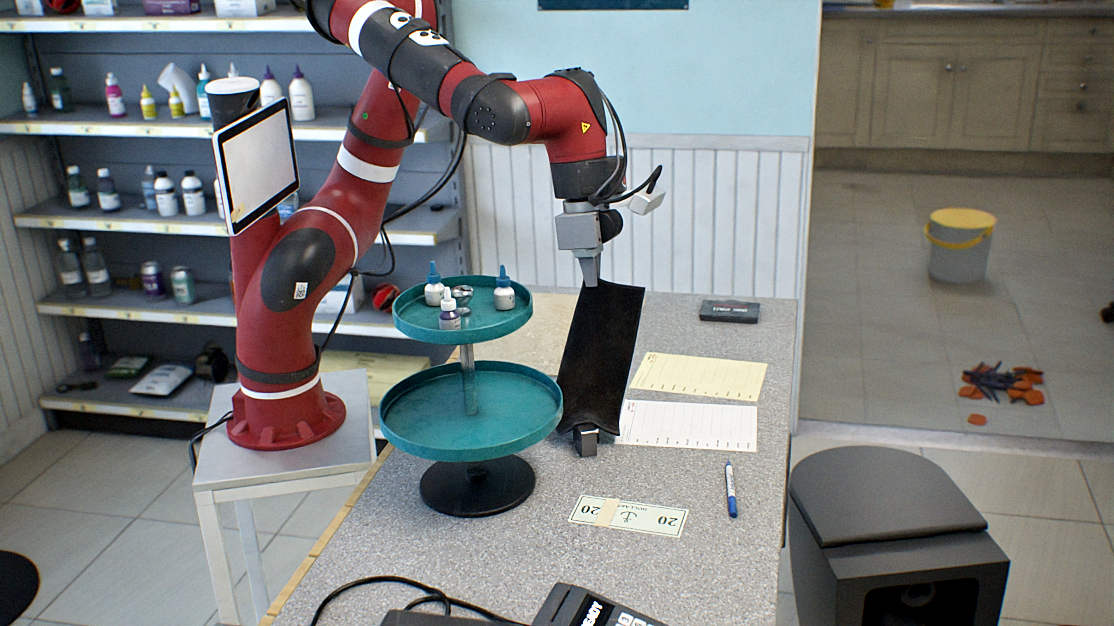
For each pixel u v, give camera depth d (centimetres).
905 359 392.6
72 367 381.5
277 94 313.5
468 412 150.1
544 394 155.2
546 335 200.8
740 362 187.9
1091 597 269.3
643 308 211.1
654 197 148.7
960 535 228.5
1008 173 589.8
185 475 339.7
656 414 172.3
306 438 183.4
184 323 378.5
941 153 594.0
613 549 140.3
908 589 221.8
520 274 345.8
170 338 382.7
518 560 139.0
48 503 328.4
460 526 146.4
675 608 129.1
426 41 147.6
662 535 142.7
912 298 442.5
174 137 349.0
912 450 335.6
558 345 196.6
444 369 161.4
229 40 330.5
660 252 331.5
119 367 374.0
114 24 308.9
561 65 314.9
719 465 157.8
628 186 325.3
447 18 311.9
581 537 143.0
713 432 166.4
